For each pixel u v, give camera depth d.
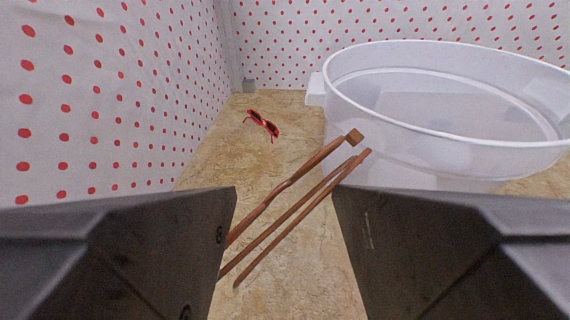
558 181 0.393
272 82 0.711
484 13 0.505
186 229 0.061
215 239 0.086
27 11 0.191
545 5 0.480
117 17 0.278
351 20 0.553
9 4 0.179
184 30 0.426
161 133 0.380
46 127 0.211
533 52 0.546
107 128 0.276
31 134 0.200
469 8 0.502
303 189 0.406
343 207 0.100
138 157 0.331
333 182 0.117
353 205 0.086
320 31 0.582
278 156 0.477
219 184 0.425
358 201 0.080
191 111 0.474
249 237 0.341
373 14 0.537
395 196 0.053
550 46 0.532
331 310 0.266
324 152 0.109
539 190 0.380
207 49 0.526
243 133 0.547
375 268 0.066
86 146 0.251
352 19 0.551
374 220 0.066
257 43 0.628
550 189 0.381
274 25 0.588
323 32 0.582
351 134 0.120
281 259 0.314
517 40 0.533
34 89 0.199
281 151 0.489
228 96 0.689
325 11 0.547
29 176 0.200
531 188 0.384
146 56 0.332
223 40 0.600
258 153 0.488
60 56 0.218
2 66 0.178
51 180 0.218
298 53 0.632
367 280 0.072
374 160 0.328
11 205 0.190
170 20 0.382
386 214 0.058
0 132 0.179
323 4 0.537
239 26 0.602
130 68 0.304
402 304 0.051
